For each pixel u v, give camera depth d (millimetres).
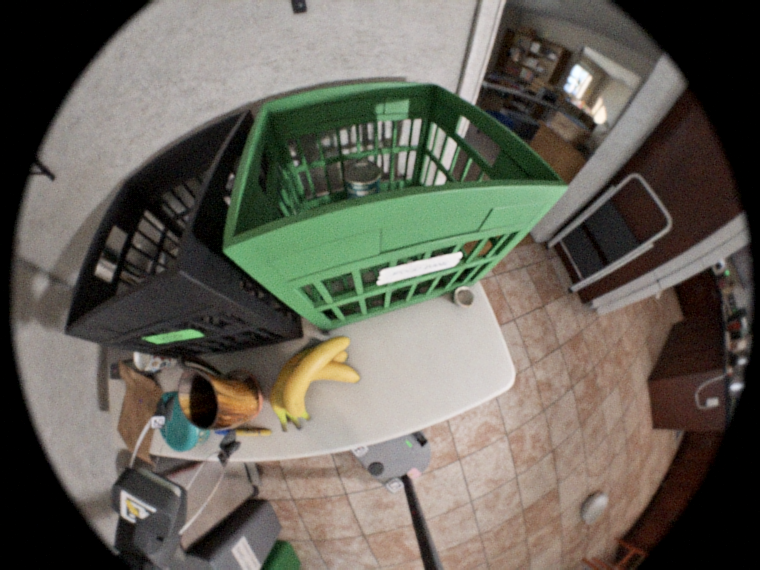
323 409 313
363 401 321
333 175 484
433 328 372
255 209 152
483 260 278
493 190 132
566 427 865
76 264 209
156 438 238
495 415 933
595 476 665
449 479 801
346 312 379
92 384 257
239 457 262
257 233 107
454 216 158
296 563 486
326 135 370
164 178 224
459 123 259
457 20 155
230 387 241
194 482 397
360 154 372
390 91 254
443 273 274
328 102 247
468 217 165
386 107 285
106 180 158
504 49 2100
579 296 1217
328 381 332
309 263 153
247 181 137
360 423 307
